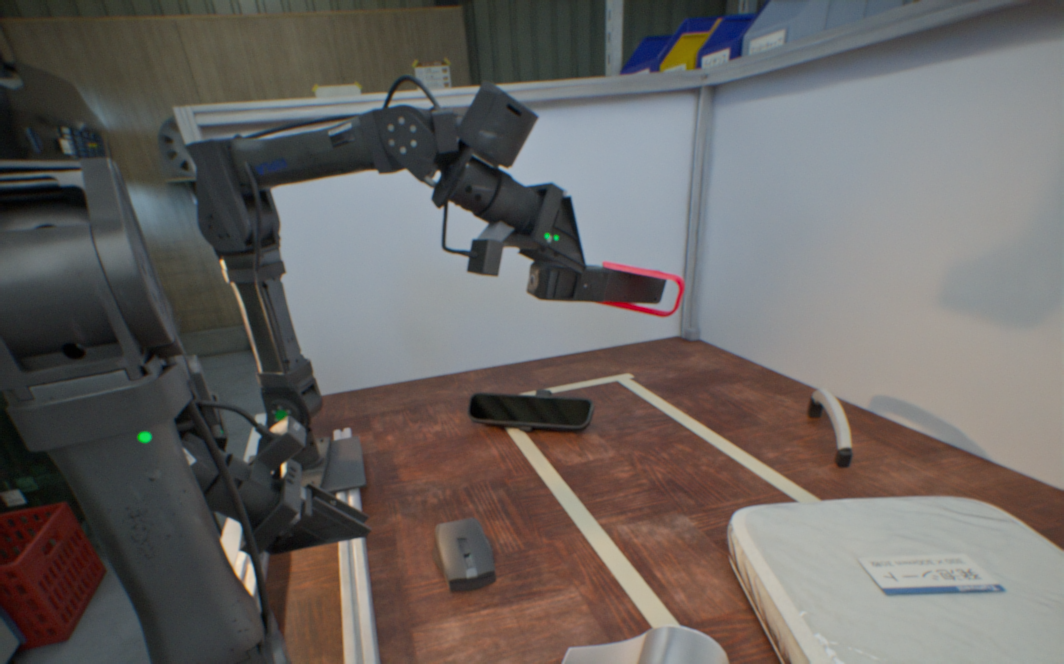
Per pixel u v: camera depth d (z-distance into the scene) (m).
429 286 1.264
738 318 1.280
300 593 0.690
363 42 3.764
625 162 1.245
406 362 1.333
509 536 0.757
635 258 1.355
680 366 1.278
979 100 0.740
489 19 4.012
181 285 4.146
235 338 4.412
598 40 4.240
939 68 0.777
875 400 0.978
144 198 3.849
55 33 3.385
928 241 0.836
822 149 0.975
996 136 0.730
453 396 1.235
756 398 1.085
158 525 0.307
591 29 4.210
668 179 1.287
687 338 1.445
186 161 3.814
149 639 0.328
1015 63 0.697
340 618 0.645
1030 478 0.771
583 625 0.602
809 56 0.929
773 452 0.894
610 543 0.724
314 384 0.848
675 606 0.615
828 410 0.887
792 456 0.878
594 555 0.705
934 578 0.536
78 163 0.312
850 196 0.942
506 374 1.332
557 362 1.377
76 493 0.291
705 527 0.736
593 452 0.948
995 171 0.738
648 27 4.302
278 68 3.712
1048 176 0.688
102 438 0.282
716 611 0.603
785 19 1.157
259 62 3.674
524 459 0.947
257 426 0.529
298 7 3.714
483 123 0.595
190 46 3.556
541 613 0.624
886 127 0.861
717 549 0.694
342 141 0.627
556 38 4.175
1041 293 0.718
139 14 3.543
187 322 4.271
